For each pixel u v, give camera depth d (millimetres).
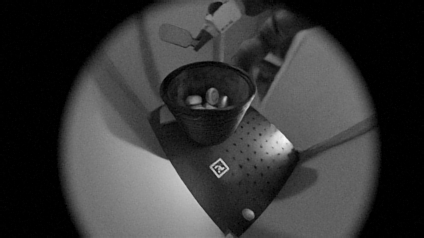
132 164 134
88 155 57
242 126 477
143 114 424
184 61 381
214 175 381
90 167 55
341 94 359
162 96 182
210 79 323
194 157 402
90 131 69
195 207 279
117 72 205
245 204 346
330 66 318
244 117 501
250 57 406
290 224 189
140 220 80
